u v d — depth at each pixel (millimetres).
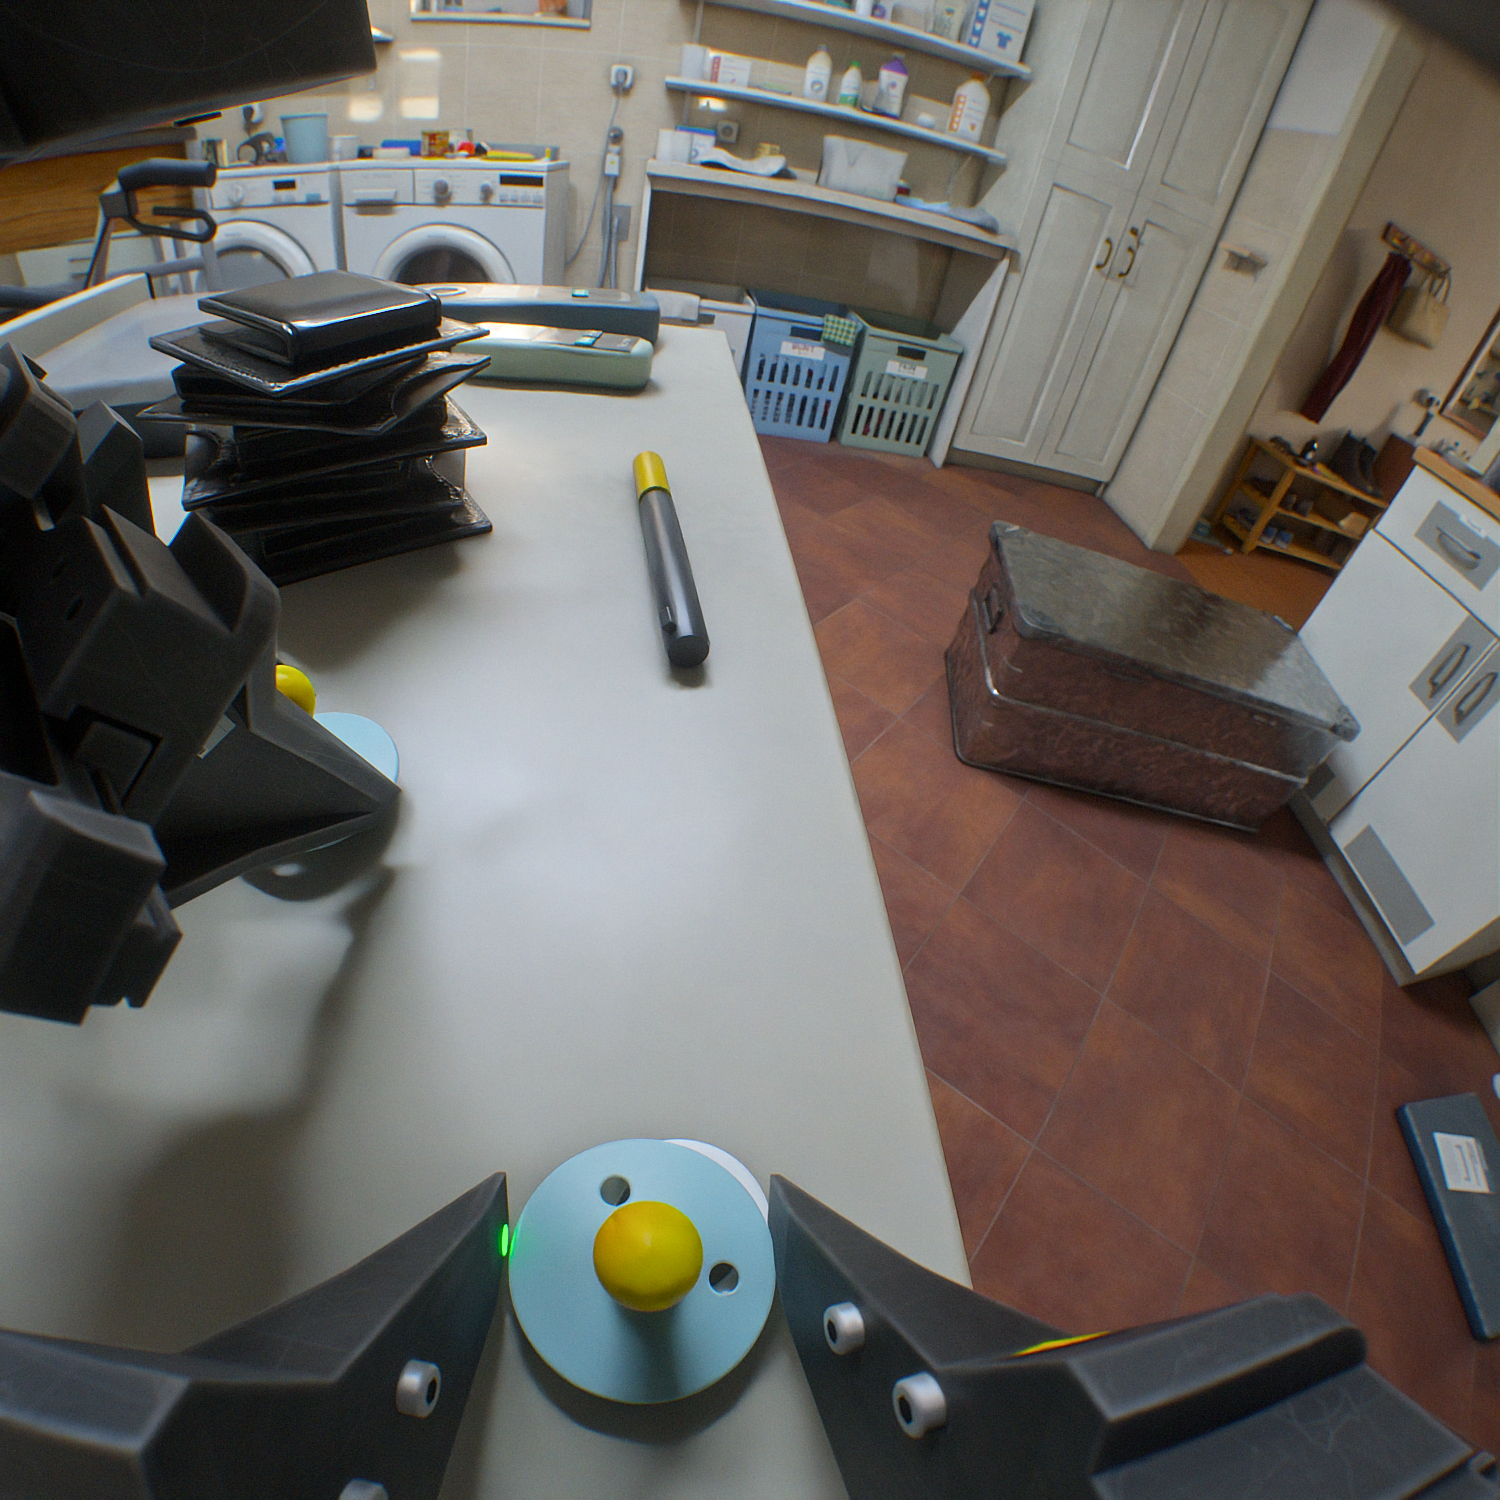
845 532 1964
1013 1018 1000
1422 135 1571
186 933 123
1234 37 1373
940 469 2493
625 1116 120
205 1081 104
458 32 1543
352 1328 52
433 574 222
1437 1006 1126
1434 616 1063
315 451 193
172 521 223
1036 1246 764
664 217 2115
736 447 335
